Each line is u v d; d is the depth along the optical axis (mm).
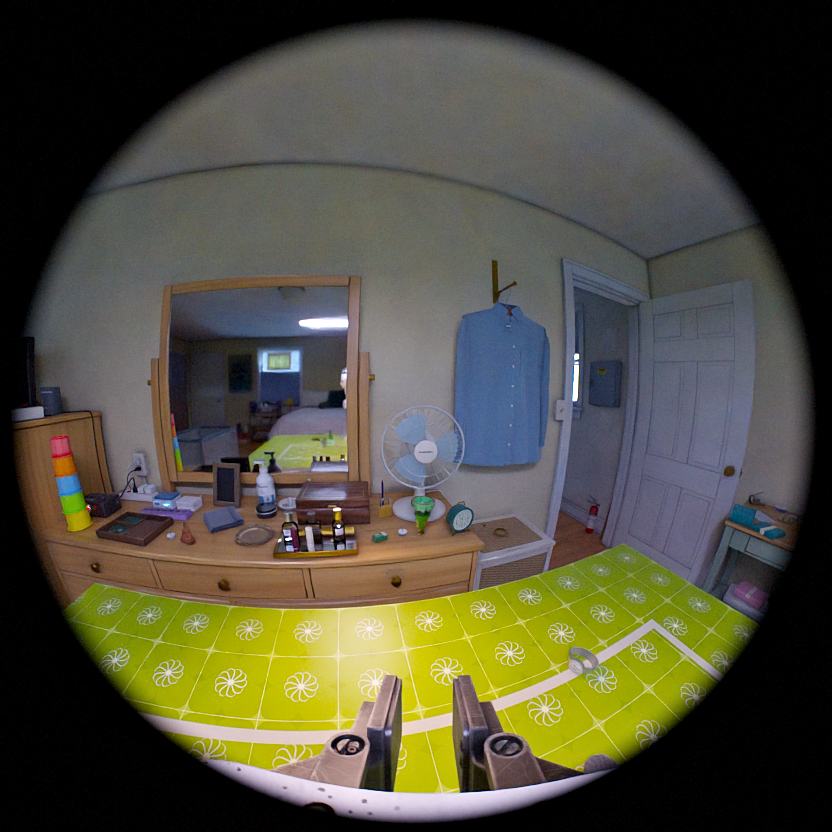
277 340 971
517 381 1168
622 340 1869
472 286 1202
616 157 710
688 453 1210
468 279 1193
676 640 347
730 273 914
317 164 937
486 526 1250
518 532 1176
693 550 1084
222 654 367
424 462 885
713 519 992
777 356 737
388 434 1204
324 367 1031
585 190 990
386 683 74
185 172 763
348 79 510
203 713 236
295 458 1050
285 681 347
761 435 847
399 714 67
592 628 458
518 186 1081
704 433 1104
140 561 540
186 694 257
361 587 719
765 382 817
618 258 1417
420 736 269
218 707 257
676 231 1049
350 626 515
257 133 679
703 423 1111
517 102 578
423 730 280
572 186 988
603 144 666
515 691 342
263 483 931
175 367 873
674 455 1314
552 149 778
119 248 747
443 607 589
